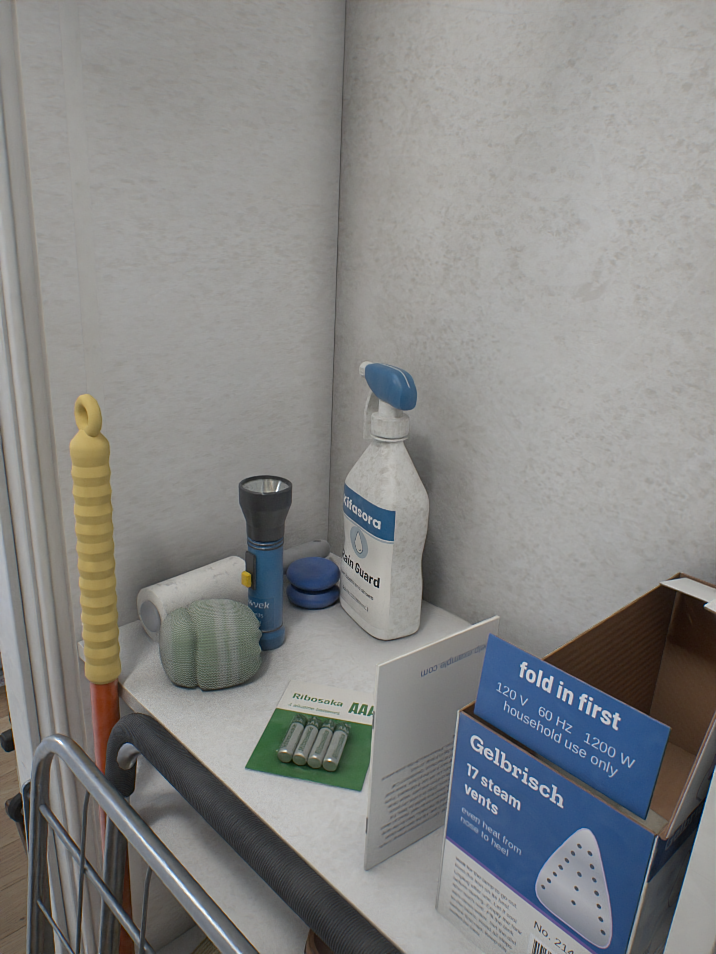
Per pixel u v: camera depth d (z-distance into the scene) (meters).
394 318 0.721
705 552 0.547
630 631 0.506
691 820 0.335
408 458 0.663
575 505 0.619
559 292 0.588
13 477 0.617
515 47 0.570
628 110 0.519
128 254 0.605
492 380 0.653
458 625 0.727
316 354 0.775
